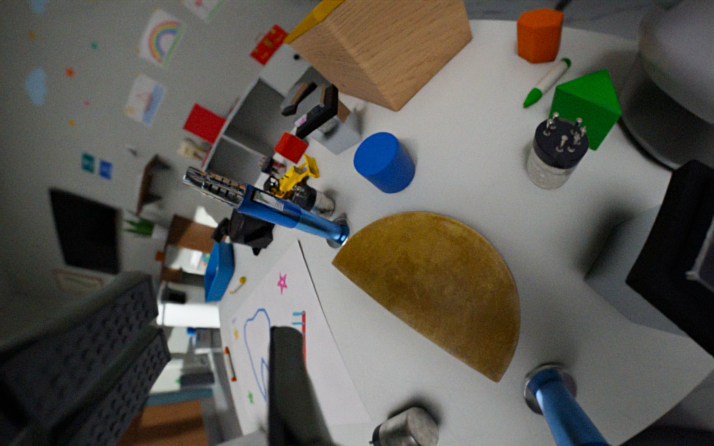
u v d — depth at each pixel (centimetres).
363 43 12.1
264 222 27.3
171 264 114.0
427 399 9.3
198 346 161.2
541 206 8.8
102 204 75.5
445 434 7.5
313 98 17.1
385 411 10.5
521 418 5.5
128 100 56.6
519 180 10.0
